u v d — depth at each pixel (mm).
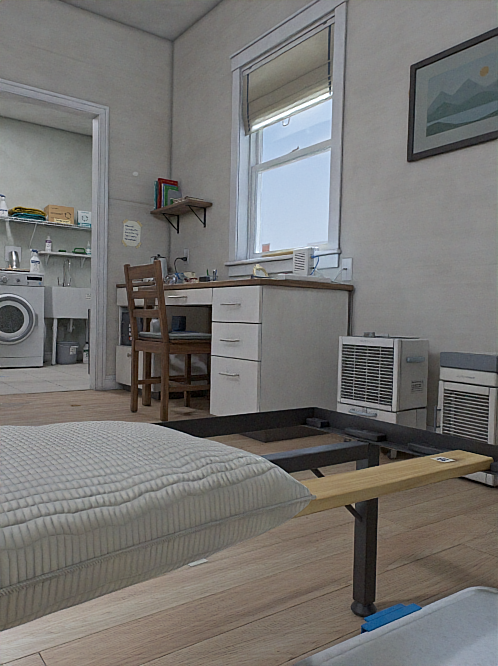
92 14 4021
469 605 822
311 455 972
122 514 396
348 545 1407
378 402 2306
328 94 3031
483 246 2258
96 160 4107
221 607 1093
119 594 1135
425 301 2482
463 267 2330
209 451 488
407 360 2255
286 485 499
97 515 383
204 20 4015
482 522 1596
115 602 1103
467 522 1593
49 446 452
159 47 4337
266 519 485
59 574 354
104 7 3945
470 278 2304
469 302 2308
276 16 3345
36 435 483
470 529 1539
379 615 778
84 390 4133
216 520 447
